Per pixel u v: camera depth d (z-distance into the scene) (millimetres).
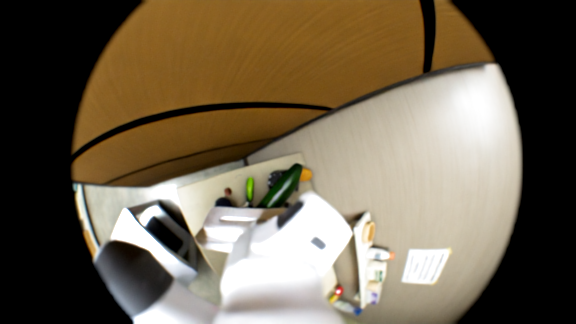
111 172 136
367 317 627
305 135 706
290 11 68
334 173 636
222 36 75
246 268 72
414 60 151
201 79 122
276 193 246
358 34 106
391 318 433
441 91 225
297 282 67
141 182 430
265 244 90
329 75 213
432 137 299
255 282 62
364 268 481
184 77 102
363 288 478
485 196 133
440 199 302
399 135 388
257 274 68
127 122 87
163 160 332
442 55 99
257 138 584
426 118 299
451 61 103
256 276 66
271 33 94
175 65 77
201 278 826
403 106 348
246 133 448
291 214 111
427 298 261
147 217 580
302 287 64
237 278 66
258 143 711
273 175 560
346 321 780
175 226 737
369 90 319
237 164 1333
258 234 105
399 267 441
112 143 82
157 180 592
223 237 145
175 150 309
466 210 207
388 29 87
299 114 419
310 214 104
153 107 109
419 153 347
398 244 448
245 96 211
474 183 182
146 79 63
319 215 107
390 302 466
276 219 115
